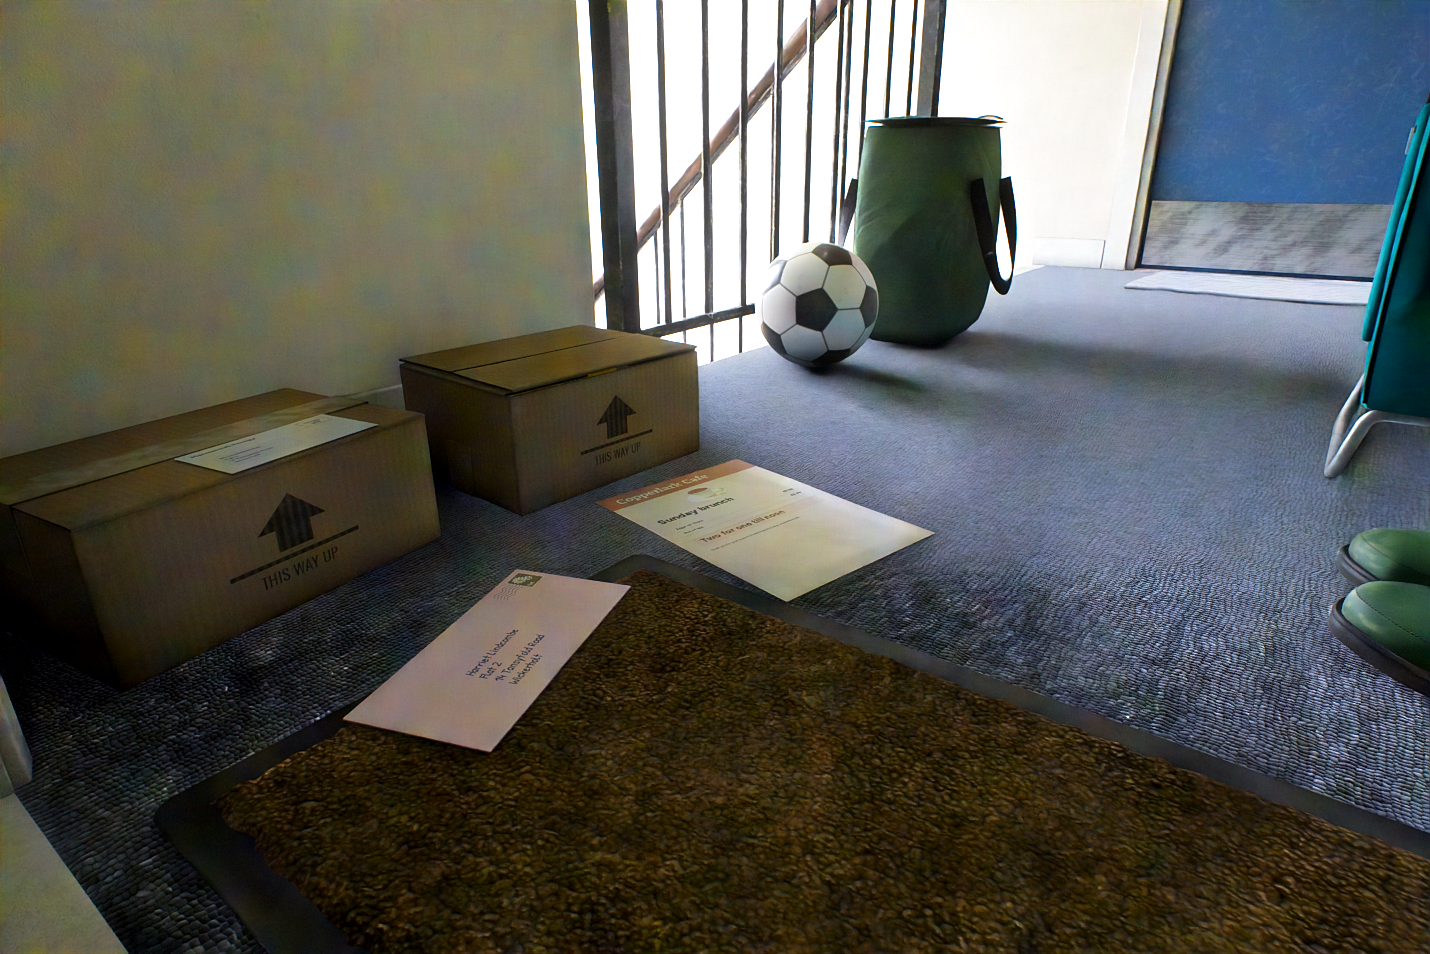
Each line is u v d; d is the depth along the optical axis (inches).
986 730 20.59
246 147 33.09
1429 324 32.24
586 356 37.70
